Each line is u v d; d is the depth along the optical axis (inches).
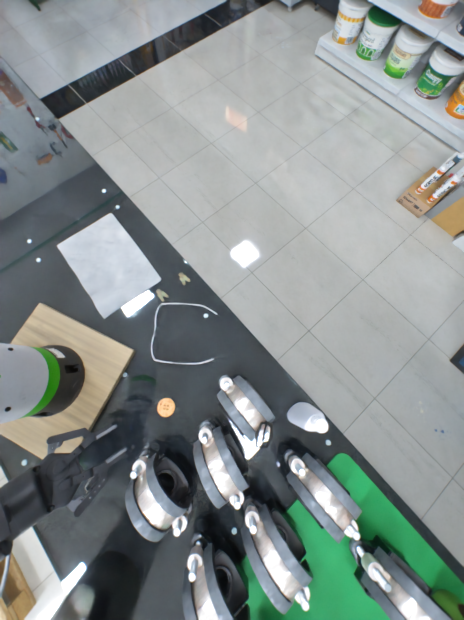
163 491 13.95
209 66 91.49
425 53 81.91
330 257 68.48
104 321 22.38
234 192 74.94
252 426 15.16
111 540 17.69
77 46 94.99
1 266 24.00
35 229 25.21
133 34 97.03
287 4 98.12
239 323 22.30
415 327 62.67
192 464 19.06
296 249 69.23
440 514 51.19
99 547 17.57
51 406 17.63
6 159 27.88
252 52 93.72
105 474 15.50
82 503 14.16
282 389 20.64
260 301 64.79
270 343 61.58
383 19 74.96
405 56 75.14
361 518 17.59
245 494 18.48
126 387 20.72
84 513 18.16
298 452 18.11
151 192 75.01
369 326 62.78
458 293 65.31
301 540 15.82
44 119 29.65
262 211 72.93
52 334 20.94
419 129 82.18
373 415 56.71
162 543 17.63
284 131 82.06
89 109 85.22
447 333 62.21
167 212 72.90
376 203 73.65
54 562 17.27
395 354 60.72
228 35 96.70
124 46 94.92
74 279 23.59
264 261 68.17
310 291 65.57
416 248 69.23
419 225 71.40
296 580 12.83
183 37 96.41
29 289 23.30
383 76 81.73
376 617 16.03
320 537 17.27
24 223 25.42
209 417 20.03
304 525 17.47
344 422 56.30
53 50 94.34
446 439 55.24
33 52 94.03
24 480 13.08
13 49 94.57
